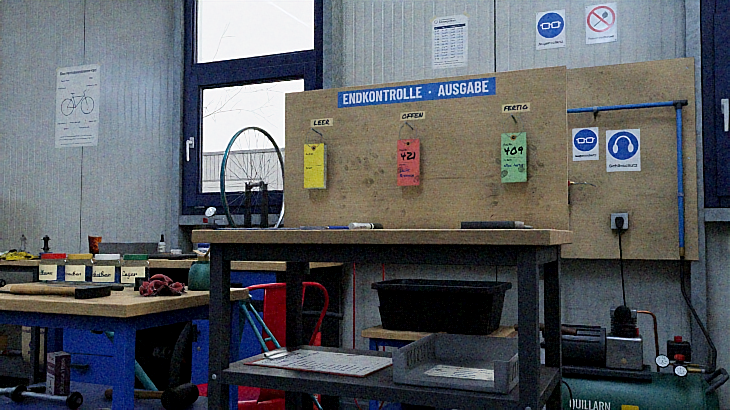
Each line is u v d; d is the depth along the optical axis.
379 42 3.830
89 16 4.744
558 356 1.527
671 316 3.158
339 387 1.364
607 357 2.840
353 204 1.774
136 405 1.872
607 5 3.335
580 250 3.175
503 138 1.584
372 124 1.763
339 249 1.381
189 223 4.145
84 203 4.683
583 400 2.799
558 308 1.532
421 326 3.028
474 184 1.644
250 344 3.176
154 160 4.451
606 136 3.151
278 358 1.604
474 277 3.544
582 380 2.845
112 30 4.653
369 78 3.845
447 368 1.477
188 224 4.147
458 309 2.949
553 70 1.581
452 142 1.672
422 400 1.292
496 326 3.085
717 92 3.007
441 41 3.678
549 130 1.578
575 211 3.192
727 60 2.997
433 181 1.687
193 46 4.231
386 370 1.484
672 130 3.040
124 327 1.518
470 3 3.623
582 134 3.195
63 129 4.793
